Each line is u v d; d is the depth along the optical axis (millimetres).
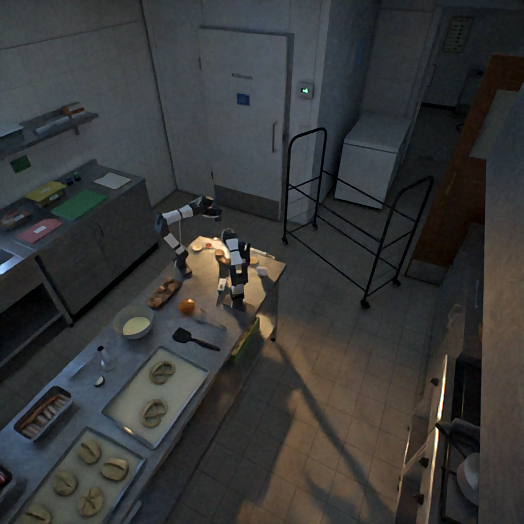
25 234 2656
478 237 2652
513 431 435
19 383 2723
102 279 3245
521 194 710
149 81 3866
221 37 3236
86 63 3136
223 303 2147
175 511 2105
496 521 406
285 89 3302
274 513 2097
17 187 2917
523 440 407
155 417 1632
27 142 2610
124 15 3345
